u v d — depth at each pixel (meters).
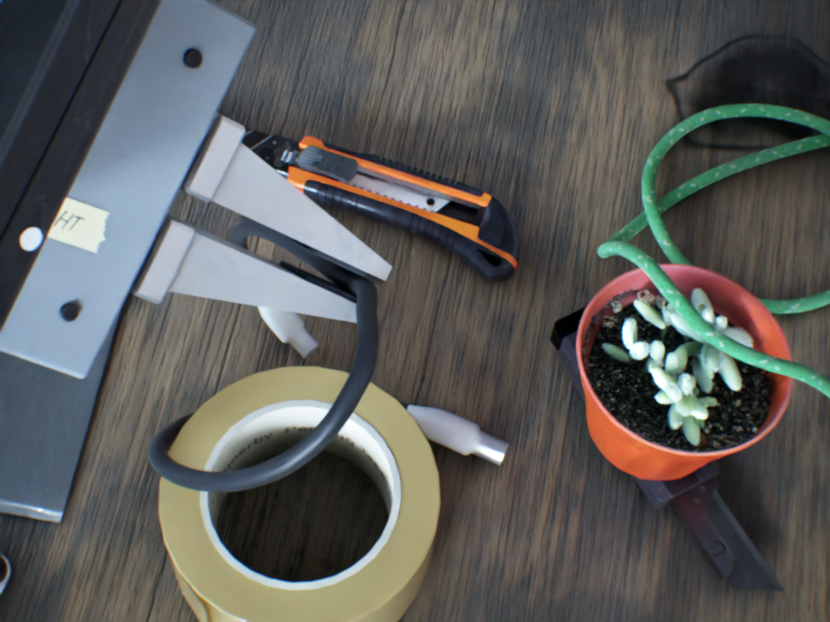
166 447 0.620
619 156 0.752
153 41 0.475
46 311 0.483
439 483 0.618
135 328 0.696
